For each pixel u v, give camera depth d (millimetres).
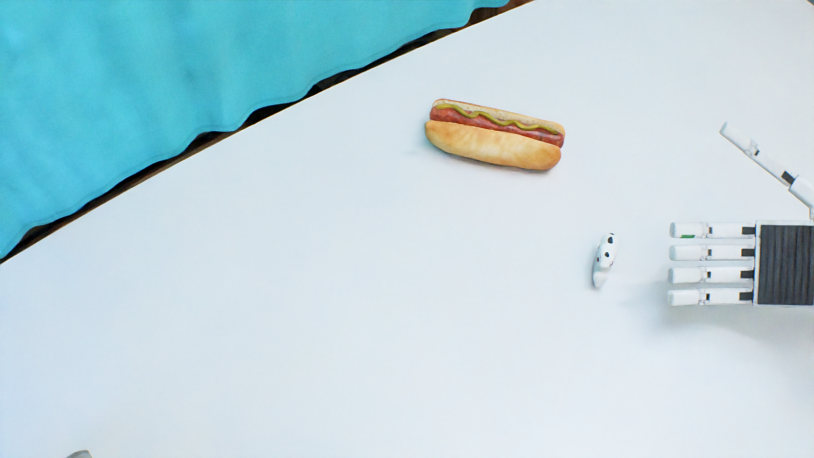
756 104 737
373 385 563
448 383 561
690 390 539
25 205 645
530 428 533
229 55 666
